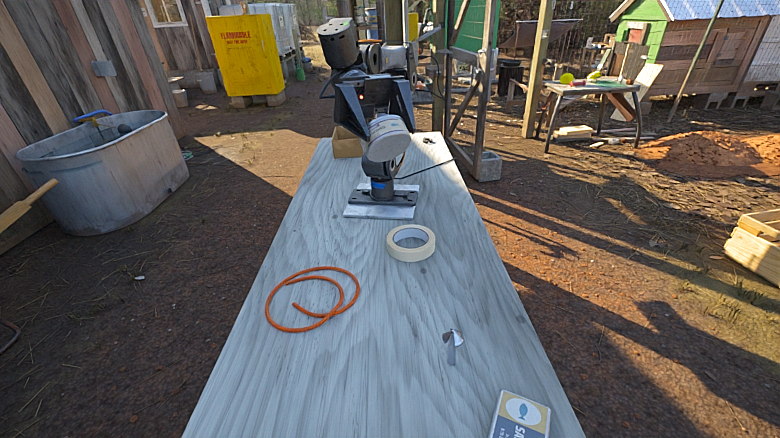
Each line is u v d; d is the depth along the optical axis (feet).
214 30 16.492
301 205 3.180
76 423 4.294
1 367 5.050
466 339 1.829
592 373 4.566
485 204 8.530
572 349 4.892
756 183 8.860
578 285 5.978
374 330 1.907
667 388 4.349
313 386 1.637
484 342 1.808
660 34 13.056
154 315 5.805
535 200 8.589
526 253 6.803
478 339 1.826
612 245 6.881
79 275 6.826
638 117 10.843
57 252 7.505
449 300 2.076
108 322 5.716
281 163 11.454
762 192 8.454
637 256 6.575
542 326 5.259
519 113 15.287
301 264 2.434
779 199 8.052
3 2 7.851
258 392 1.623
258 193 9.604
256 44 16.872
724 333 5.011
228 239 7.684
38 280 6.750
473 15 15.264
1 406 4.532
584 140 12.022
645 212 7.898
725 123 12.906
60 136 8.527
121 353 5.172
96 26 10.348
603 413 4.121
